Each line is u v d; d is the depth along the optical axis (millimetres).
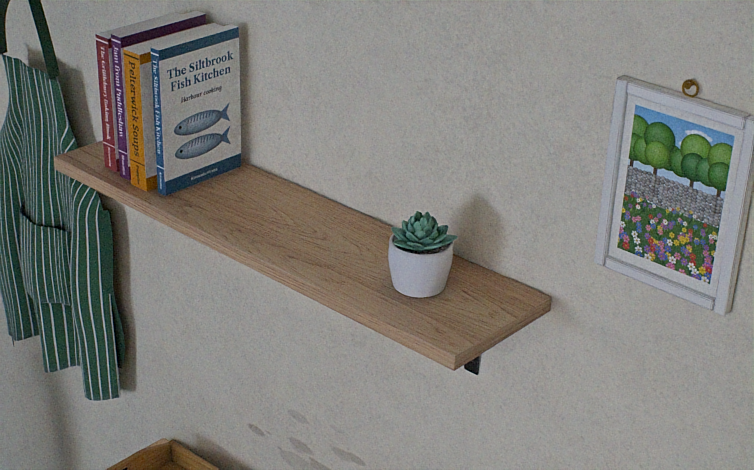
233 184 1938
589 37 1509
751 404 1521
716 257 1477
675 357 1575
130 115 1871
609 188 1539
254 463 2273
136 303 2366
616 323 1620
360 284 1684
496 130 1651
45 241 2369
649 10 1443
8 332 2632
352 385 2017
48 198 2344
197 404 2337
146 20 1943
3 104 2458
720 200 1449
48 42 2176
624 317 1608
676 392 1591
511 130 1634
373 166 1826
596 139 1549
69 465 2756
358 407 2024
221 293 2175
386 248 1774
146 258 2296
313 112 1874
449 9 1639
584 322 1655
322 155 1891
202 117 1898
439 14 1653
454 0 1629
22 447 2882
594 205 1583
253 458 2270
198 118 1893
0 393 2869
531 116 1605
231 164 1977
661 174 1491
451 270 1724
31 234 2378
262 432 2226
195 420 2359
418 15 1677
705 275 1495
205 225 1817
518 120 1621
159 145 1864
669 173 1483
